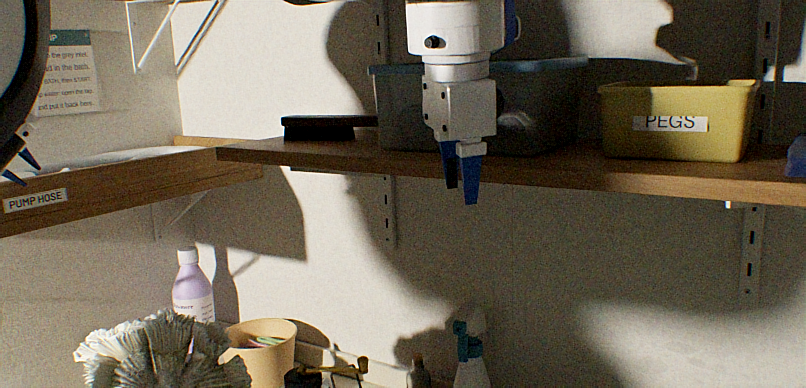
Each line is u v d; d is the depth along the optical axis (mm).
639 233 895
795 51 757
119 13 1220
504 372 1055
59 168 1117
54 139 1141
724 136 657
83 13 1163
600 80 882
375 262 1154
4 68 187
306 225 1225
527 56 930
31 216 895
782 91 772
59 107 1139
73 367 1206
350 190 1152
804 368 817
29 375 1140
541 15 908
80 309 1208
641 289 909
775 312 823
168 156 1065
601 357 960
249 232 1312
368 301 1180
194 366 783
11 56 188
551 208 955
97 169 967
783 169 623
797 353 818
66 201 933
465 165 619
